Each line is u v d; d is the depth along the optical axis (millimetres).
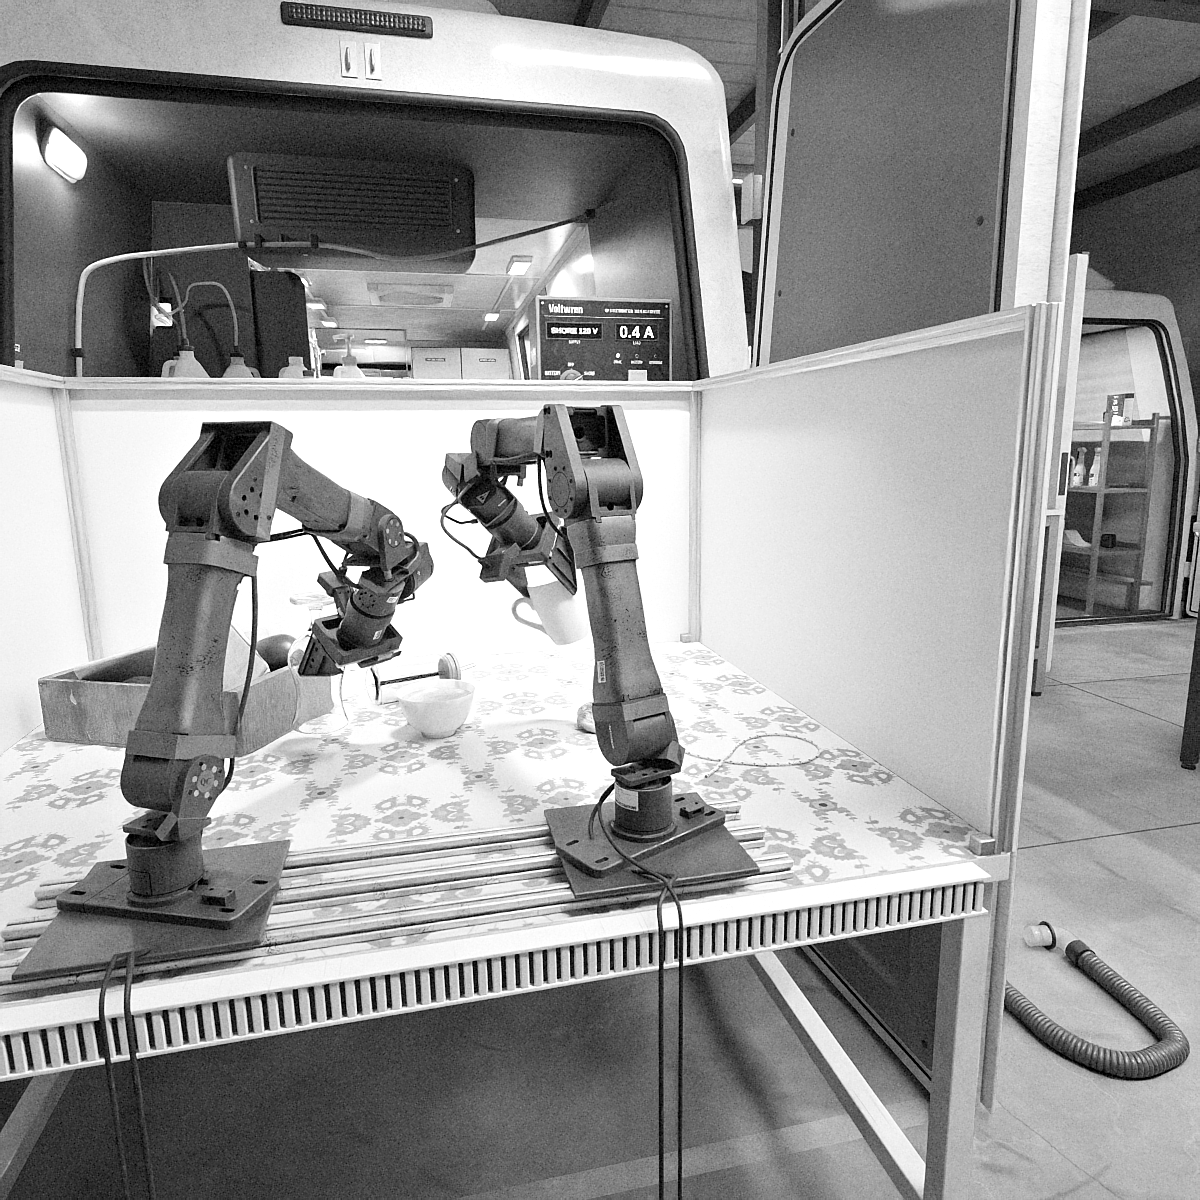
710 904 796
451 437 1644
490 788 1064
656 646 1799
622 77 1816
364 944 733
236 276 2635
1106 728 3259
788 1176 1287
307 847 912
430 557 1135
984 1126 1377
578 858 809
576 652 1755
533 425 921
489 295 4187
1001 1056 1532
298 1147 1351
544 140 2064
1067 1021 1622
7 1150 1093
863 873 844
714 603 1726
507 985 733
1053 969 1782
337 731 1284
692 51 1848
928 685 1012
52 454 1433
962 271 1207
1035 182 1109
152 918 726
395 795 1046
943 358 949
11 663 1248
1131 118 4547
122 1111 1428
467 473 1070
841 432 1181
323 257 2267
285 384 1539
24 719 1279
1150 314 5147
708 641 1775
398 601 1120
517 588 1209
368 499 997
